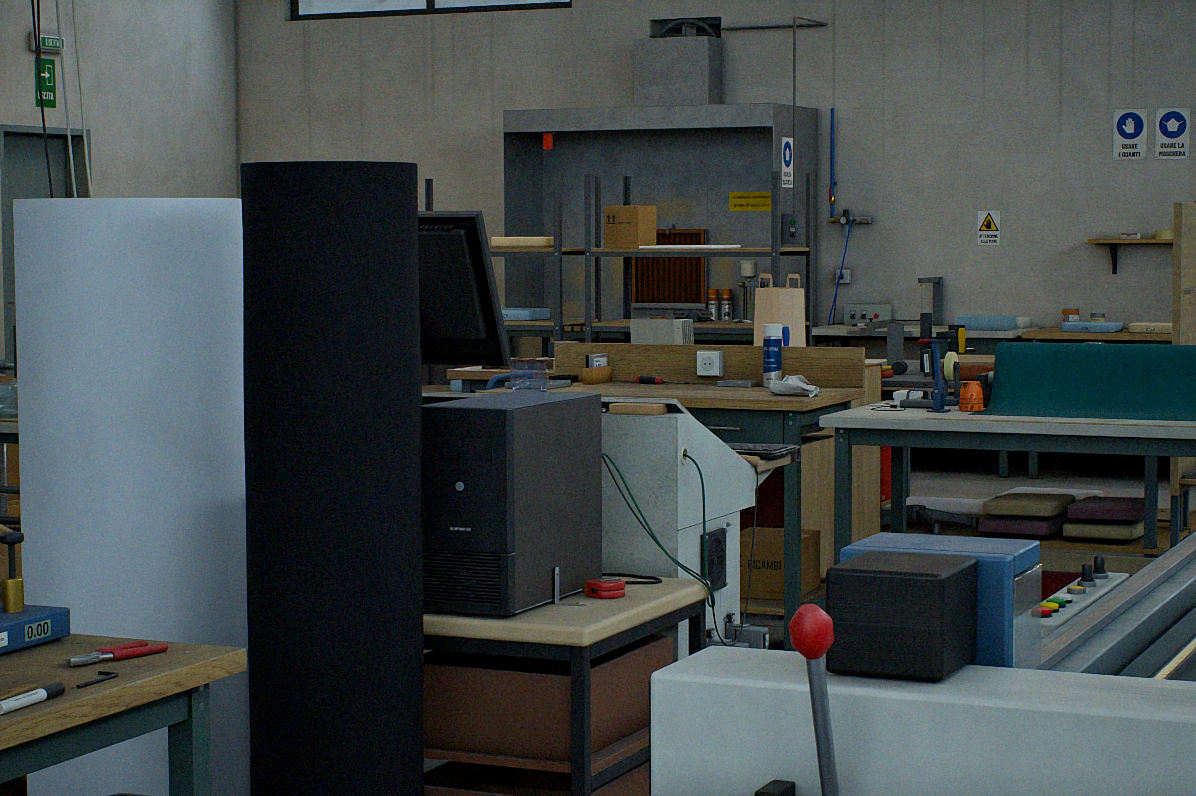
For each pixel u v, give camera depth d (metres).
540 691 4.547
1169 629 3.555
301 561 4.242
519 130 14.433
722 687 1.892
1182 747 1.741
